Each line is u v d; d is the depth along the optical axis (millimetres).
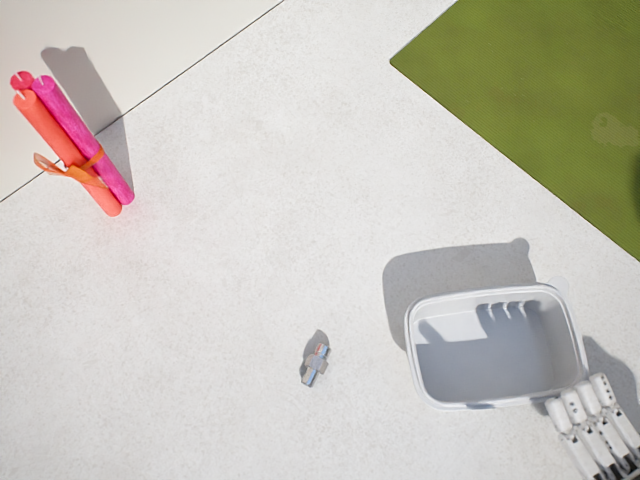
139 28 769
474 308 746
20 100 579
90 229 804
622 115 846
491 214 801
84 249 794
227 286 773
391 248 787
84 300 770
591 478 567
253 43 903
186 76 885
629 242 781
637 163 820
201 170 831
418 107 860
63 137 638
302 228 799
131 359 743
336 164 831
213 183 824
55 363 743
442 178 821
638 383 723
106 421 718
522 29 899
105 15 718
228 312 761
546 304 722
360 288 769
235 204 813
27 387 734
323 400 722
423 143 840
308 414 717
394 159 832
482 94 862
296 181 823
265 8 914
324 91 872
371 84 875
